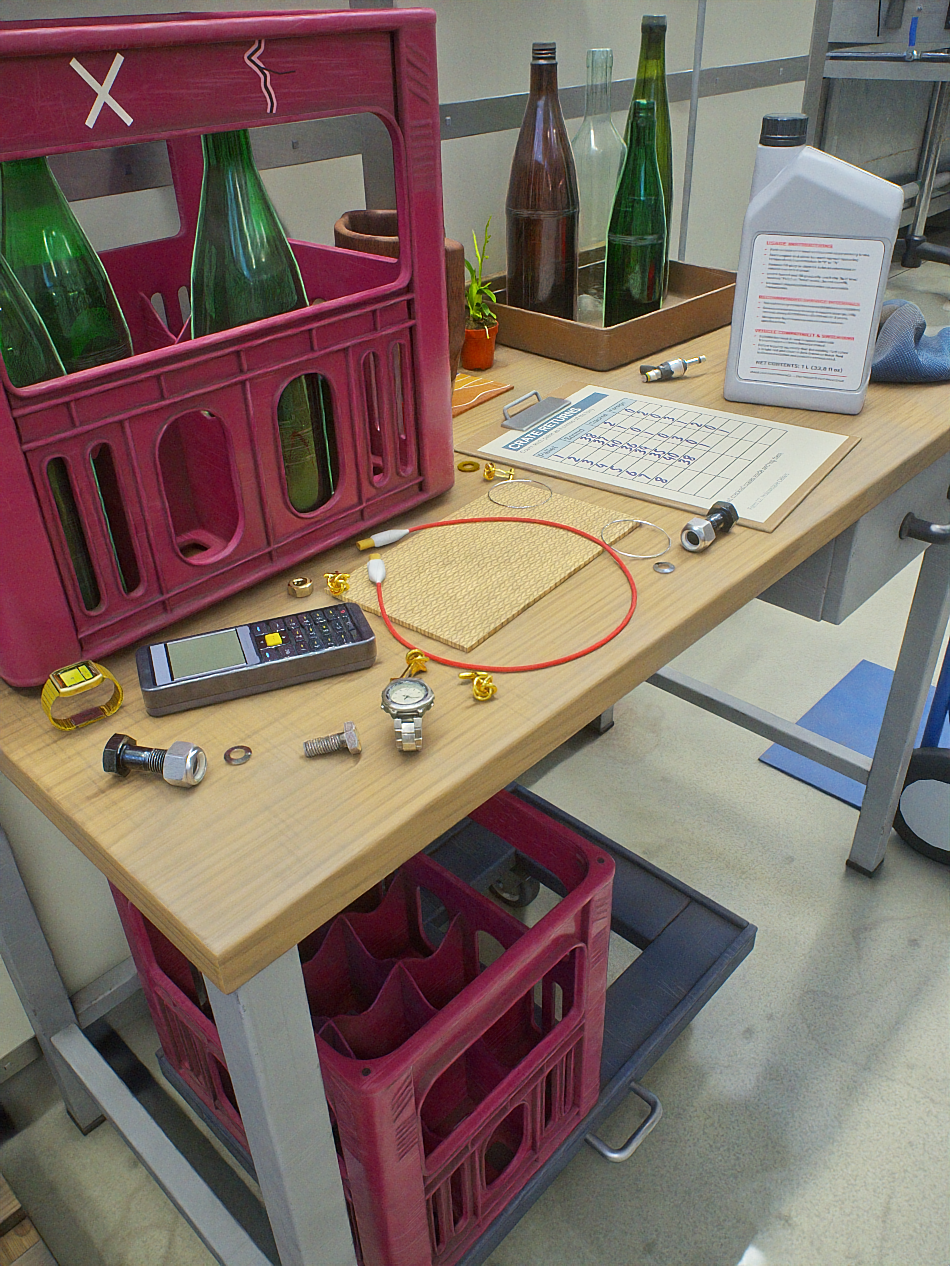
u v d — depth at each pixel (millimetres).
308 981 1092
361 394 738
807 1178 1146
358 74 640
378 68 650
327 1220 660
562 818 1414
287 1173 603
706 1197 1132
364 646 630
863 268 911
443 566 743
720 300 1218
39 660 610
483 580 724
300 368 689
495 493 847
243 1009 515
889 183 898
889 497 935
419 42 658
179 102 560
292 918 484
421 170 697
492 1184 947
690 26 1390
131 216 912
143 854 509
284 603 714
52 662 617
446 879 1087
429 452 806
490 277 1251
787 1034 1303
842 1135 1187
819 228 908
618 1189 1142
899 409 995
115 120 538
